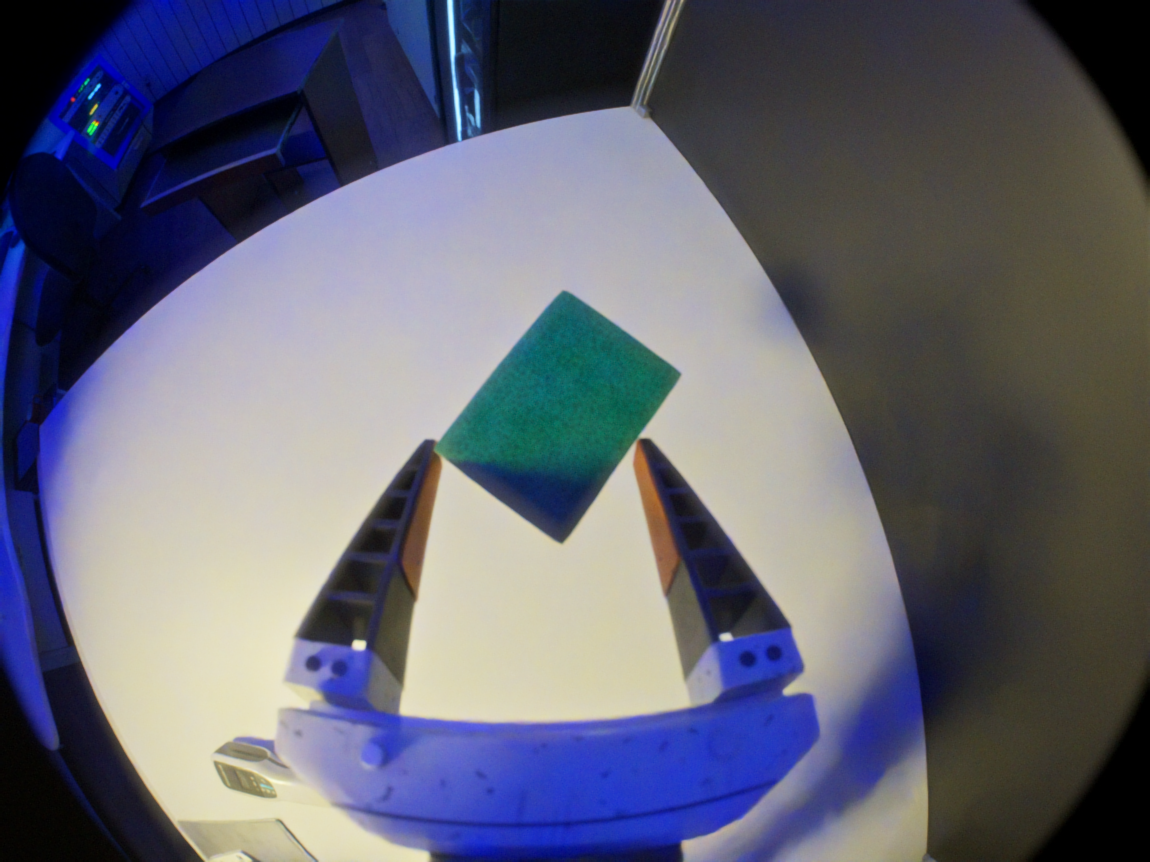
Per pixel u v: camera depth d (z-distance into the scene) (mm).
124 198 1135
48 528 285
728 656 84
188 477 371
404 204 469
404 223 465
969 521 339
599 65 688
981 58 116
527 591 418
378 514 120
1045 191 137
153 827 603
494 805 52
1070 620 191
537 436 149
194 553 357
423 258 460
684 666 103
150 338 383
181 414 380
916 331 342
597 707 405
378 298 445
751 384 494
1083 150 81
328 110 811
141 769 246
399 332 442
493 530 423
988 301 243
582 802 54
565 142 521
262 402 404
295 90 603
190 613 341
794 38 264
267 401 405
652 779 58
